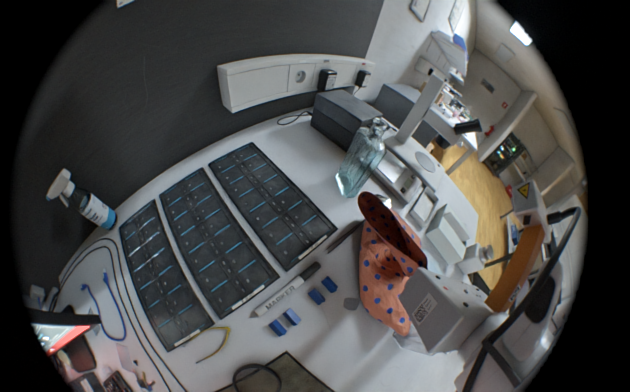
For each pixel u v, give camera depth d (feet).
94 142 0.482
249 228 1.046
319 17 0.799
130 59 0.338
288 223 1.085
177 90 0.760
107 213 0.763
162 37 0.377
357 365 0.701
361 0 0.672
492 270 3.689
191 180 1.146
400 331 0.668
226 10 0.458
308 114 1.718
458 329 0.201
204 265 0.888
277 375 0.618
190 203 1.068
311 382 0.630
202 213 1.038
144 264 0.798
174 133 1.002
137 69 0.428
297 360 0.705
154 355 0.533
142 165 0.951
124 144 0.710
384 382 0.624
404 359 0.707
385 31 1.210
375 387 0.608
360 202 0.911
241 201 1.116
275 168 1.275
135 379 0.354
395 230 1.093
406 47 1.678
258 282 0.893
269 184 1.207
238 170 1.235
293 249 1.010
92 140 0.460
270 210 1.112
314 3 0.641
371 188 1.326
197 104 0.964
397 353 0.734
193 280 0.841
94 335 0.372
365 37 1.205
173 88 0.726
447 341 0.210
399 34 1.326
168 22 0.313
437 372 0.884
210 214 1.035
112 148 0.640
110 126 0.532
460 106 4.599
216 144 1.361
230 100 0.971
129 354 0.455
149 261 0.820
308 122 1.653
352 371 0.680
